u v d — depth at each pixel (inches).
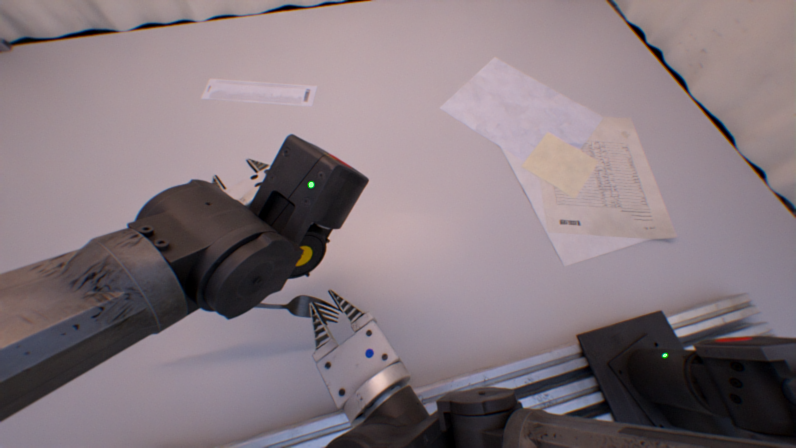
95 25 26.05
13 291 4.21
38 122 22.01
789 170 20.26
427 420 8.90
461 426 8.38
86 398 15.01
